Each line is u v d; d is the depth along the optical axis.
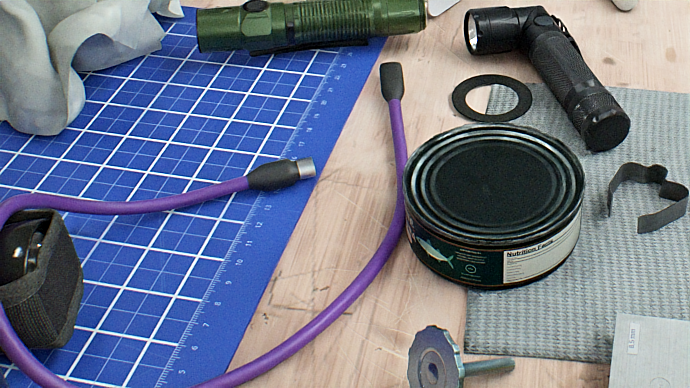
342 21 0.566
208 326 0.395
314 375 0.381
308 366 0.385
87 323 0.390
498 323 0.409
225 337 0.390
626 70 0.587
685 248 0.455
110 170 0.476
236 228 0.447
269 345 0.392
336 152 0.505
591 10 0.647
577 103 0.516
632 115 0.545
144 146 0.494
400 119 0.518
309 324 0.394
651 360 0.378
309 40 0.567
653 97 0.561
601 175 0.500
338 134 0.514
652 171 0.492
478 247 0.410
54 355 0.375
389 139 0.517
